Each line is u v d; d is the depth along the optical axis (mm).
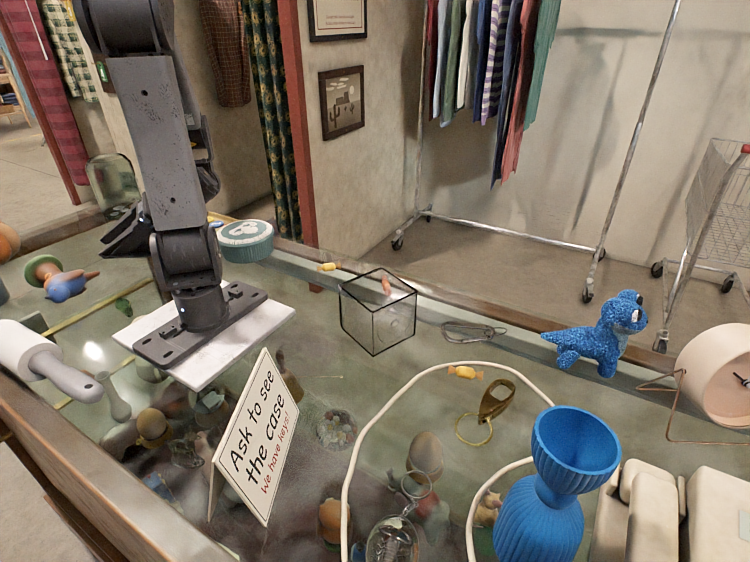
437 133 2871
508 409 1651
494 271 2538
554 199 2668
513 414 1629
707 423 1574
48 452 458
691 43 1967
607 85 2229
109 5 387
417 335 2040
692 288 2357
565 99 2366
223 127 3063
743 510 310
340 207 2330
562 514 293
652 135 2229
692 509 324
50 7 2891
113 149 3670
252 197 3514
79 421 1618
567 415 290
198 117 619
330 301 2291
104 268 2624
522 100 2189
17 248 778
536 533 295
